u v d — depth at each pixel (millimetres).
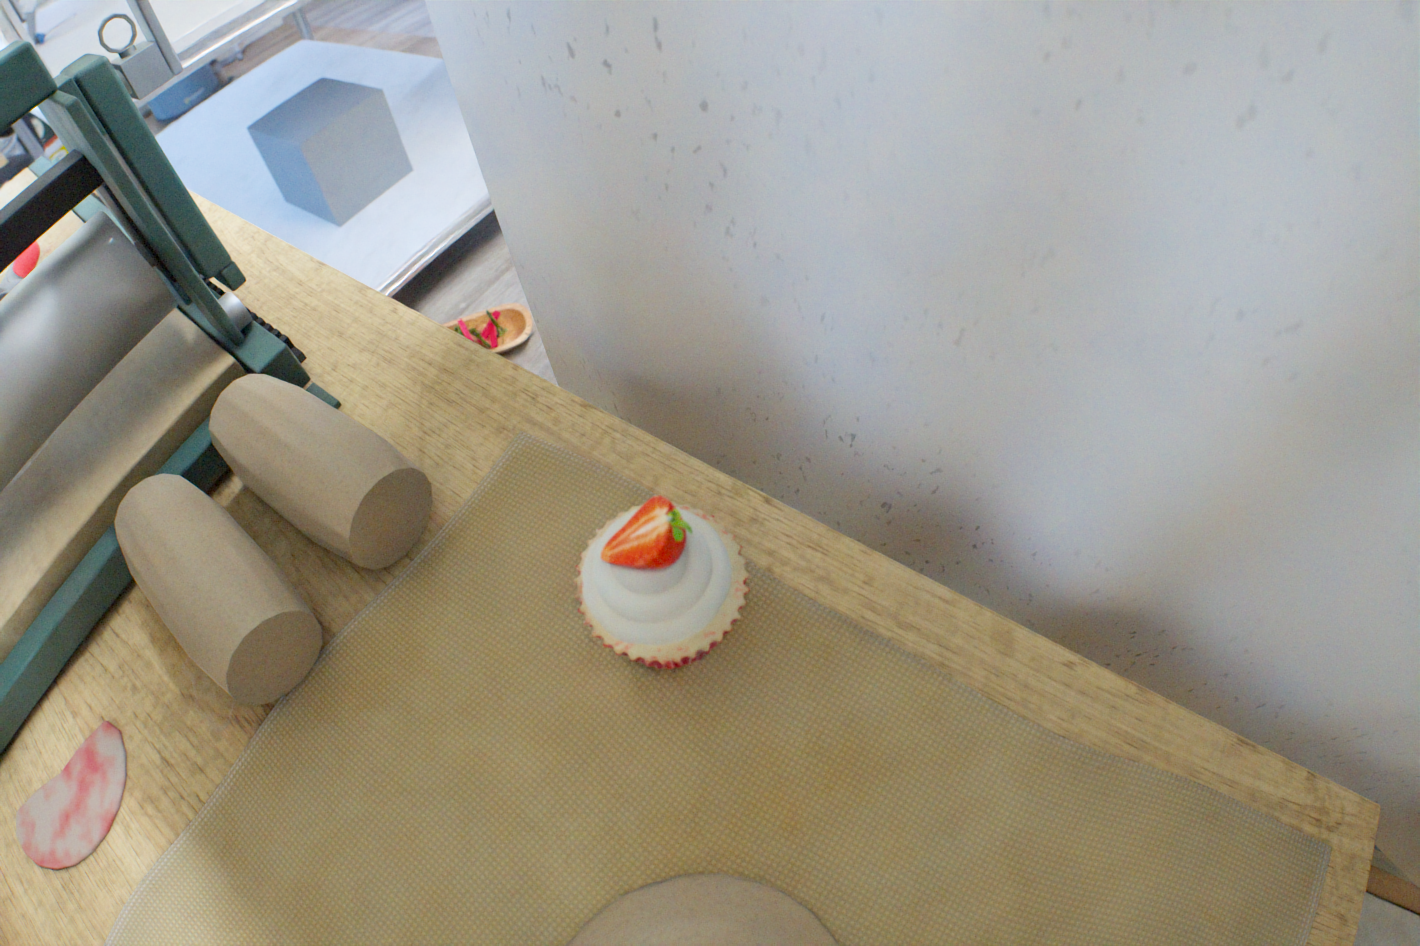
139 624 289
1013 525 318
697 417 408
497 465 335
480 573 301
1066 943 200
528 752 258
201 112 2066
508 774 252
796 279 284
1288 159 123
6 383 235
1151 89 140
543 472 330
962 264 216
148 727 257
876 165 209
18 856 211
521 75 257
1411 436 148
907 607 288
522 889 226
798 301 294
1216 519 217
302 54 2249
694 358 364
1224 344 169
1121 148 158
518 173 322
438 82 1907
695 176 266
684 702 267
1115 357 210
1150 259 176
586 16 216
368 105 1381
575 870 230
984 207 195
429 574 303
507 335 1525
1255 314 155
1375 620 192
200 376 327
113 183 239
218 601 236
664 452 338
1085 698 258
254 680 243
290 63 2209
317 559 310
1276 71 113
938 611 286
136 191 247
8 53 183
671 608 236
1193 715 247
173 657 279
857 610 288
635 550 231
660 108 243
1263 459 184
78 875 211
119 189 239
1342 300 131
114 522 291
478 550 308
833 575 298
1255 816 215
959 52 160
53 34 1043
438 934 214
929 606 287
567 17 218
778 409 371
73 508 279
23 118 1673
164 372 331
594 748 257
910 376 272
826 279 270
